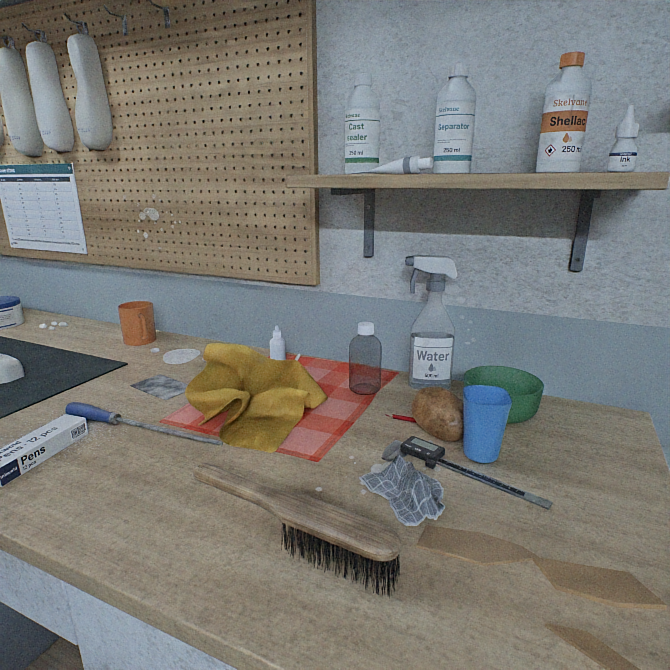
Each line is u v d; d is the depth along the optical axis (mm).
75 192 1280
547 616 446
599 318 843
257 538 545
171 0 1001
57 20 1145
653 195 759
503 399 691
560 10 743
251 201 1057
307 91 952
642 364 835
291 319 1126
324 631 432
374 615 448
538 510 588
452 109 730
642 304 809
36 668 1217
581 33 740
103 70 1129
